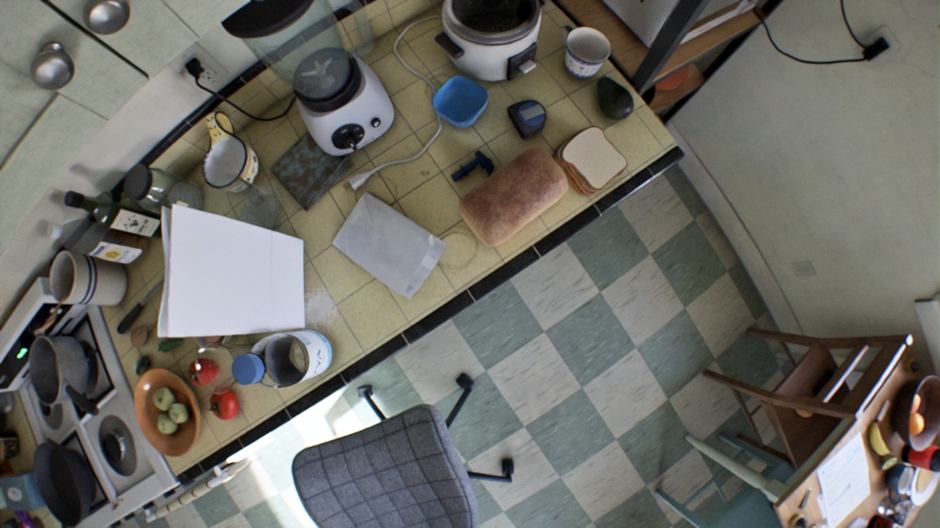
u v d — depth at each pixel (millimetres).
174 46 241
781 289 1416
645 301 1584
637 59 772
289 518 1506
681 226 1619
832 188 927
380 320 709
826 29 662
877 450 731
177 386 693
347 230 722
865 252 899
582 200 724
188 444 663
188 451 638
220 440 686
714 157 1409
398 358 1592
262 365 462
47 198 509
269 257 618
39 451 620
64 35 161
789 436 1057
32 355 612
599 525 1460
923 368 780
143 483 673
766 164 1159
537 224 721
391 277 685
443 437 954
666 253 1607
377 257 694
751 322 1549
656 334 1564
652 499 1465
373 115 676
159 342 718
